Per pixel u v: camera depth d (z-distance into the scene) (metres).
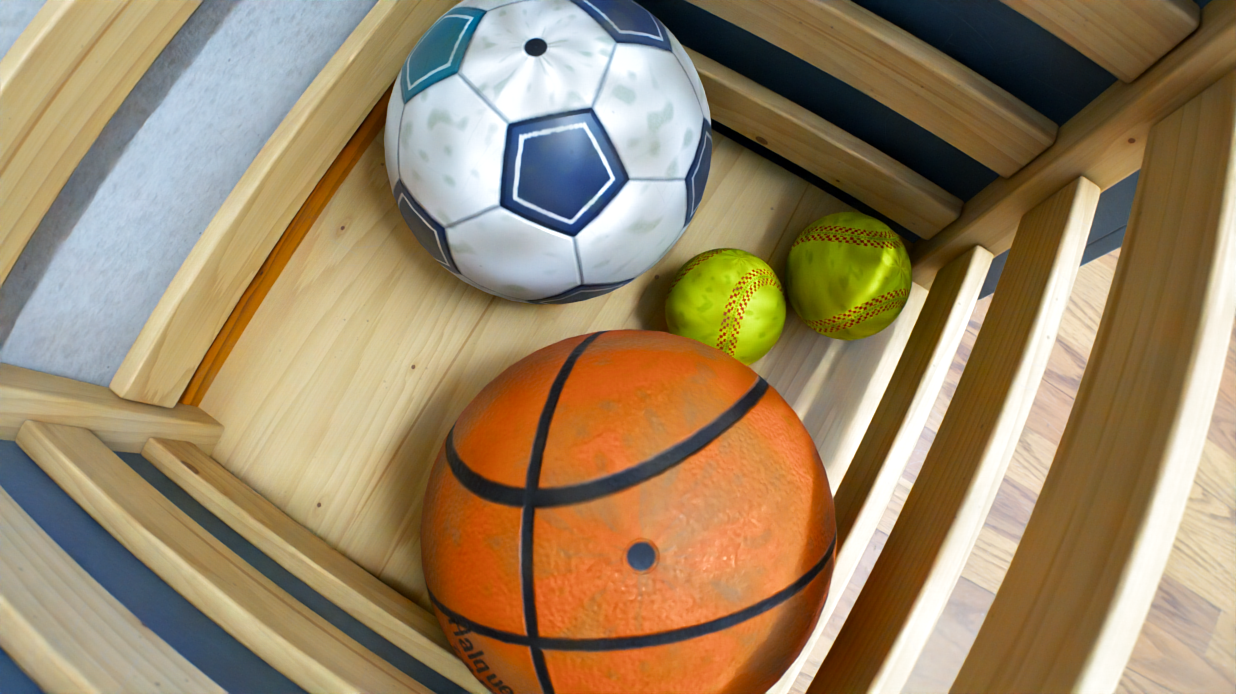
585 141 0.348
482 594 0.291
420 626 0.408
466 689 0.387
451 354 0.529
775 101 0.473
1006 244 0.426
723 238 0.553
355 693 0.276
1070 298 0.608
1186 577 0.547
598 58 0.348
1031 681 0.179
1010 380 0.303
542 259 0.384
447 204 0.371
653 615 0.269
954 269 0.465
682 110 0.379
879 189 0.485
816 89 0.477
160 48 0.290
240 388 0.520
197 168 0.399
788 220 0.557
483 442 0.318
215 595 0.283
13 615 0.168
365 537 0.498
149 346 0.399
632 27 0.366
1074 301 0.607
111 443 0.382
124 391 0.393
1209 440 0.577
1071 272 0.312
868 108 0.462
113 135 0.321
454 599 0.305
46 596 0.188
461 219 0.373
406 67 0.385
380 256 0.546
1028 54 0.335
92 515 0.289
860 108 0.468
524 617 0.279
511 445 0.306
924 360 0.434
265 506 0.444
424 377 0.525
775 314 0.461
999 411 0.299
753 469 0.298
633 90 0.355
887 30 0.352
